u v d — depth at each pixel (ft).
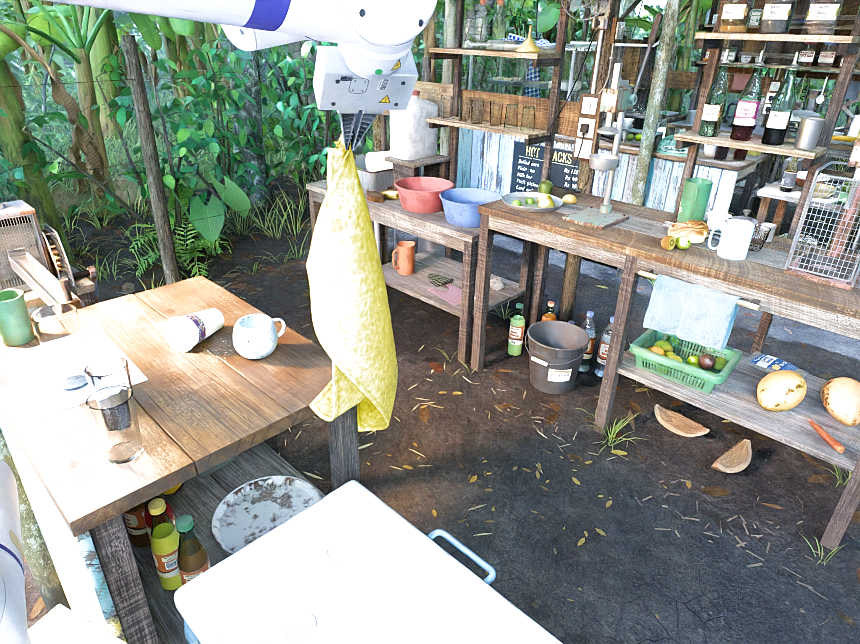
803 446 6.311
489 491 7.079
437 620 3.051
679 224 7.305
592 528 6.589
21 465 3.846
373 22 1.530
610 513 6.801
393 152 10.592
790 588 5.934
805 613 5.680
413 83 2.641
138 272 12.611
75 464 3.097
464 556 6.201
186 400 3.641
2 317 4.068
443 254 13.378
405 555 3.421
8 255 6.064
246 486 4.903
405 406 8.621
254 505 4.755
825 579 6.041
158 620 3.840
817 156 6.529
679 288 6.459
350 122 2.880
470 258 8.854
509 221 8.109
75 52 13.097
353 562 3.368
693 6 26.068
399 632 2.986
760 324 7.912
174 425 3.414
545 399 8.866
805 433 6.504
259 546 3.456
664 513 6.820
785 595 5.858
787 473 7.485
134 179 12.274
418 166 10.351
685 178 8.009
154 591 4.034
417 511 6.761
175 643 3.701
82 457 3.147
